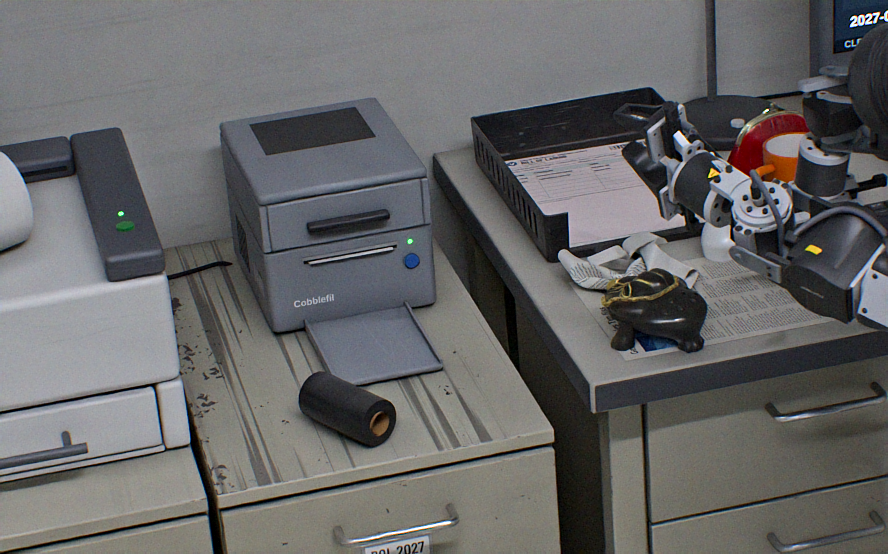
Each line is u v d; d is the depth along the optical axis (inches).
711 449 99.54
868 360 99.72
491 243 108.76
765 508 101.58
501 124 116.92
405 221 106.46
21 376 94.77
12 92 112.21
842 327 97.82
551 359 113.21
